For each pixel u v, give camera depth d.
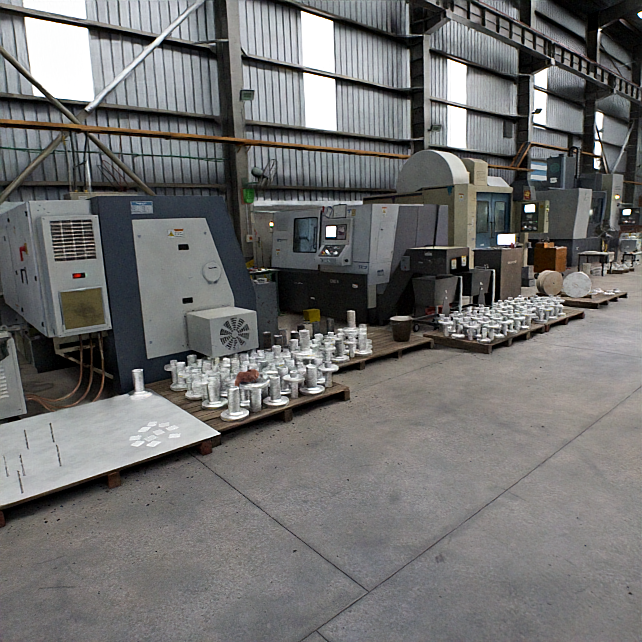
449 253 5.997
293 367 4.142
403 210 7.112
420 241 7.464
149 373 4.461
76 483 2.673
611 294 8.332
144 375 4.432
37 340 5.230
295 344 4.933
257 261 9.839
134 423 3.480
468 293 6.976
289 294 8.305
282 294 8.471
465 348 5.549
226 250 4.820
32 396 3.883
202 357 4.597
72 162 7.388
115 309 4.183
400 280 6.620
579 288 8.149
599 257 15.153
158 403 3.878
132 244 4.206
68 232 3.797
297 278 8.051
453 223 9.219
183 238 4.499
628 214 14.697
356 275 6.931
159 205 4.317
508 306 6.660
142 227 4.235
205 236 4.642
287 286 8.313
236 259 4.908
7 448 3.120
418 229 7.395
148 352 4.420
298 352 4.321
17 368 3.644
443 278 6.640
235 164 9.264
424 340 5.644
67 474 2.750
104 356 4.682
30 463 2.899
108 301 4.174
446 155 9.657
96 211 4.043
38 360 5.262
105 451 3.037
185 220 4.488
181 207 4.455
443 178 9.602
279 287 8.509
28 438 3.272
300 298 8.075
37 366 5.263
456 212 9.158
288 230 8.232
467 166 10.081
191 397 3.934
